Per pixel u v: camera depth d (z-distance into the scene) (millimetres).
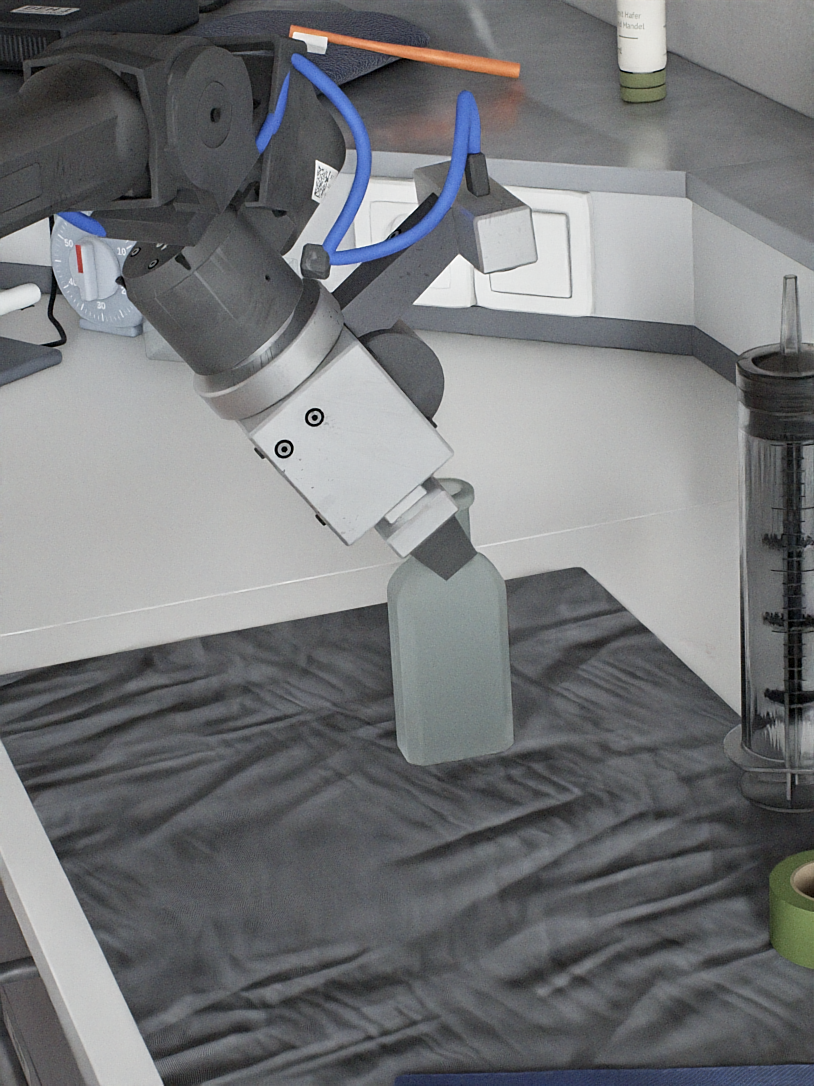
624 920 1105
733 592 1399
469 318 1801
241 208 1129
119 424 1687
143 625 1405
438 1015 1048
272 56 1151
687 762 1228
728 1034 1025
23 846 1195
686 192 1695
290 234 1147
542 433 1628
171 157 1055
